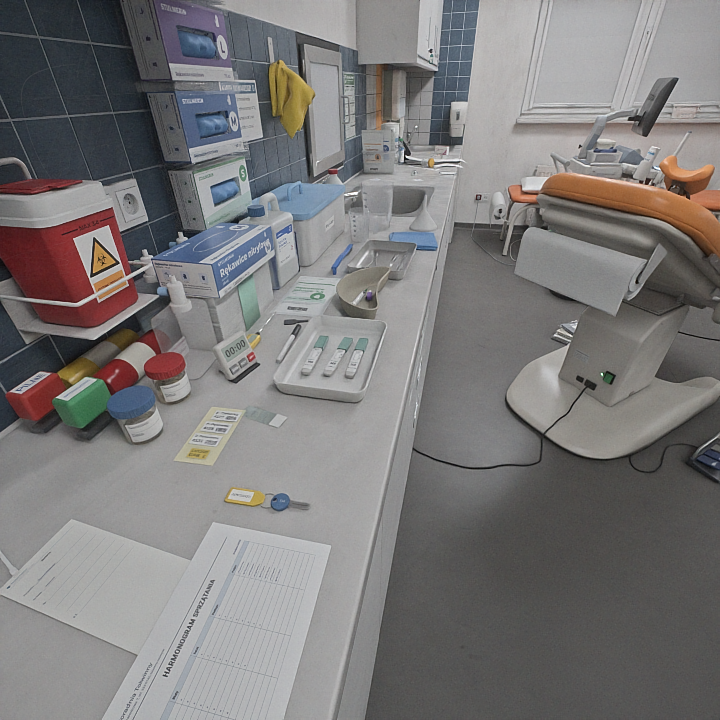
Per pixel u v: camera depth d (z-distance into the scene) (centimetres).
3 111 55.2
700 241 109.1
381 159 234.5
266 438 58.7
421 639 113.0
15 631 38.1
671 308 161.0
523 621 116.4
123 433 60.1
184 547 44.9
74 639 37.5
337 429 60.0
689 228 104.6
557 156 287.5
